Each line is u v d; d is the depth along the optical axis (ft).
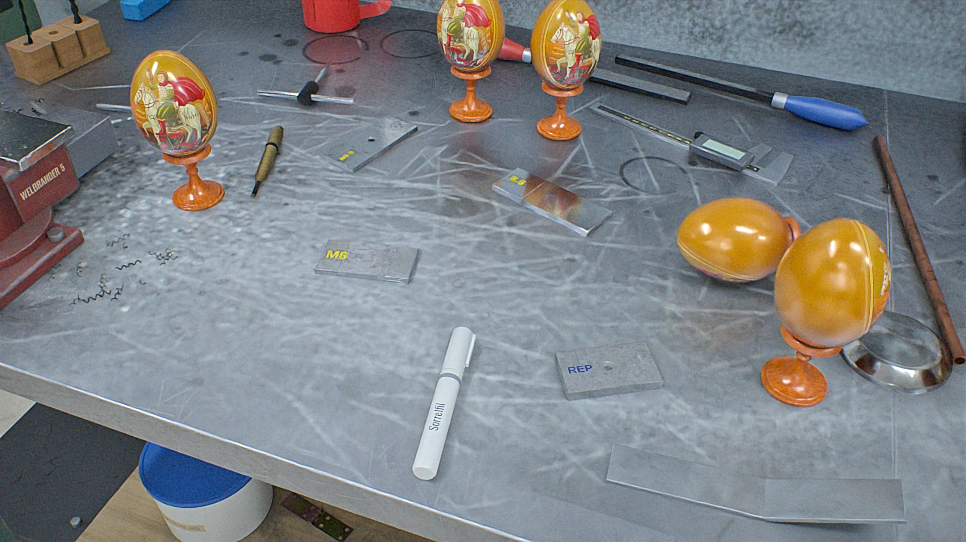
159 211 2.414
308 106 2.906
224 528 3.991
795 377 1.889
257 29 3.392
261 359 1.968
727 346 2.026
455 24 2.580
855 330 1.663
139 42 3.284
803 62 3.142
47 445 5.149
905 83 3.056
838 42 3.050
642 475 1.714
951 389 1.928
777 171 2.609
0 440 5.171
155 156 2.643
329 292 2.155
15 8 3.792
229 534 4.040
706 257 2.086
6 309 2.086
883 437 1.816
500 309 2.116
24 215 2.236
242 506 3.978
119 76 3.060
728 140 2.774
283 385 1.906
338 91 2.994
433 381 1.923
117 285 2.163
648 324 2.082
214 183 2.495
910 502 1.687
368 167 2.612
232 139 2.729
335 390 1.897
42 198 2.282
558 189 2.501
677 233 2.148
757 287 2.198
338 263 2.216
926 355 1.947
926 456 1.777
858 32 3.003
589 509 1.665
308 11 3.329
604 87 3.049
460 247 2.309
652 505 1.674
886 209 2.483
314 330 2.044
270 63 3.157
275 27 3.409
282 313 2.091
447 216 2.417
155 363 1.952
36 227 2.232
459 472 1.729
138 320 2.063
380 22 3.459
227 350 1.989
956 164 2.684
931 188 2.574
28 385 1.956
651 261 2.274
